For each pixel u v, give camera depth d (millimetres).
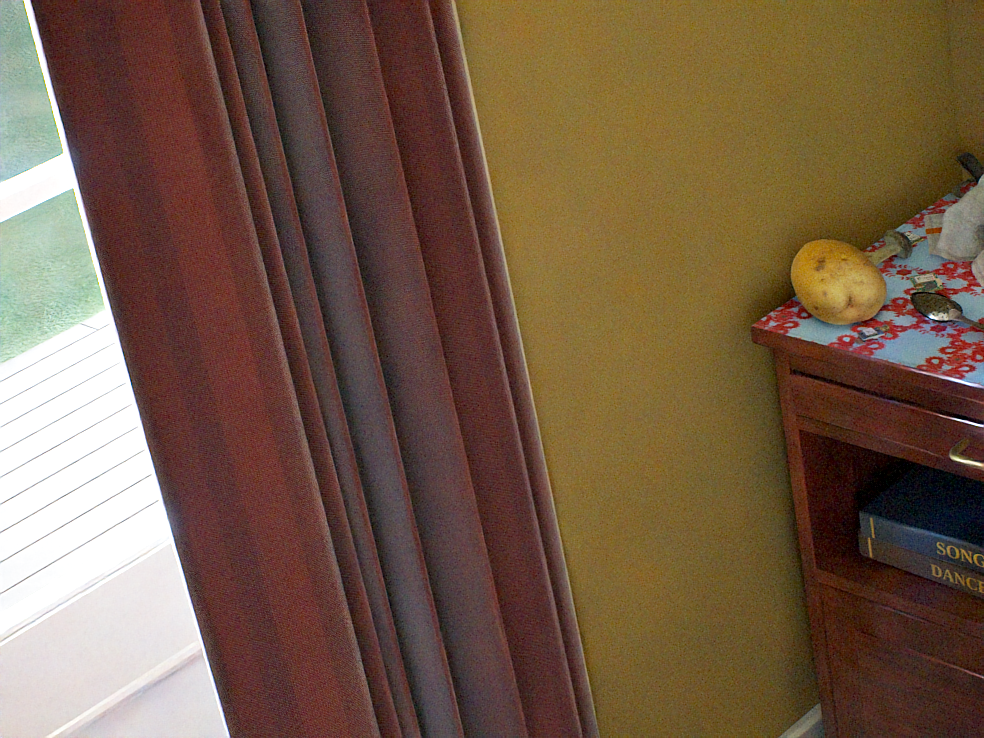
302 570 1626
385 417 1657
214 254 1511
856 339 2072
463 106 1712
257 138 1546
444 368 1671
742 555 2290
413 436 1736
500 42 1880
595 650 2150
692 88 2073
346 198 1653
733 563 2282
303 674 1663
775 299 2236
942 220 2280
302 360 1595
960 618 2133
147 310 1529
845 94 2247
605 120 1996
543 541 1912
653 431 2141
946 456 2043
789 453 2210
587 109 1976
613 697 2187
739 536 2279
